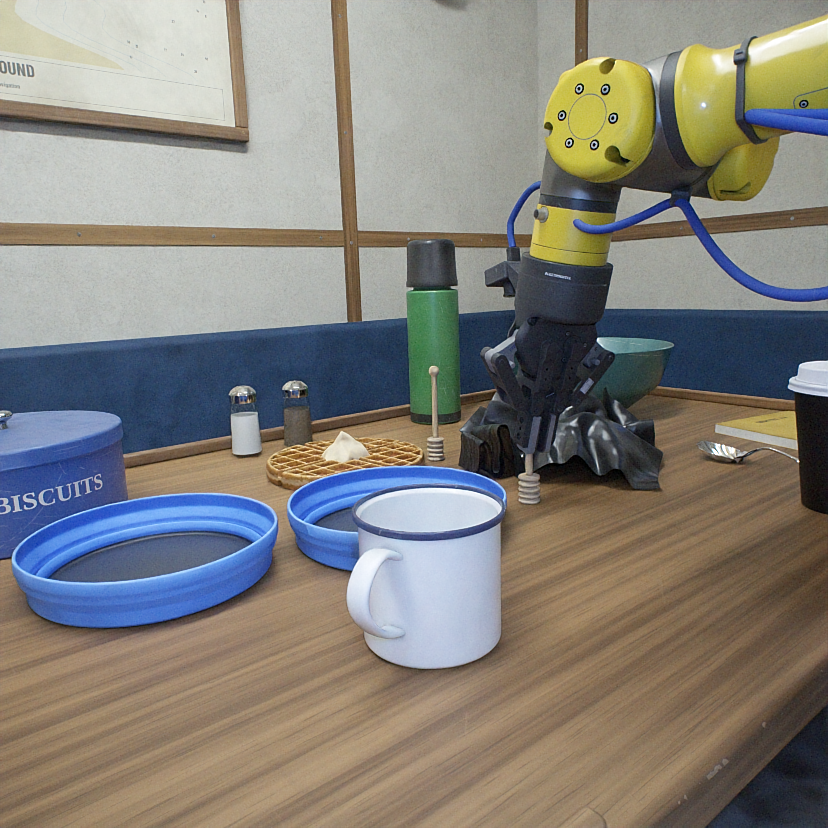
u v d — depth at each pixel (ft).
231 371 4.510
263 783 0.946
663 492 2.140
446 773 0.953
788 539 1.734
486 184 5.957
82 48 3.839
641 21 5.342
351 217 5.120
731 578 1.526
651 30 5.290
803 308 4.725
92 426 2.021
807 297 1.124
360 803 0.904
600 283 1.770
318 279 5.023
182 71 4.195
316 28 4.767
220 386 4.475
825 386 1.811
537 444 2.044
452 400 3.260
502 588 1.516
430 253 3.114
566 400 1.978
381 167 5.249
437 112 5.523
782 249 4.777
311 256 4.963
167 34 4.113
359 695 1.141
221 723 1.080
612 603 1.429
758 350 4.828
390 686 1.163
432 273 3.127
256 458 2.743
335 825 0.869
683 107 1.147
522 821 0.864
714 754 0.972
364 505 1.331
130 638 1.355
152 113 4.115
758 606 1.395
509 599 1.463
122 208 4.116
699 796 0.929
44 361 3.806
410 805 0.897
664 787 0.913
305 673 1.211
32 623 1.431
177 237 4.333
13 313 3.825
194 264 4.432
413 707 1.104
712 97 1.132
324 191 4.964
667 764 0.956
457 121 5.666
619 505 2.034
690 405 3.518
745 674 1.162
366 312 5.328
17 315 3.838
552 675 1.179
